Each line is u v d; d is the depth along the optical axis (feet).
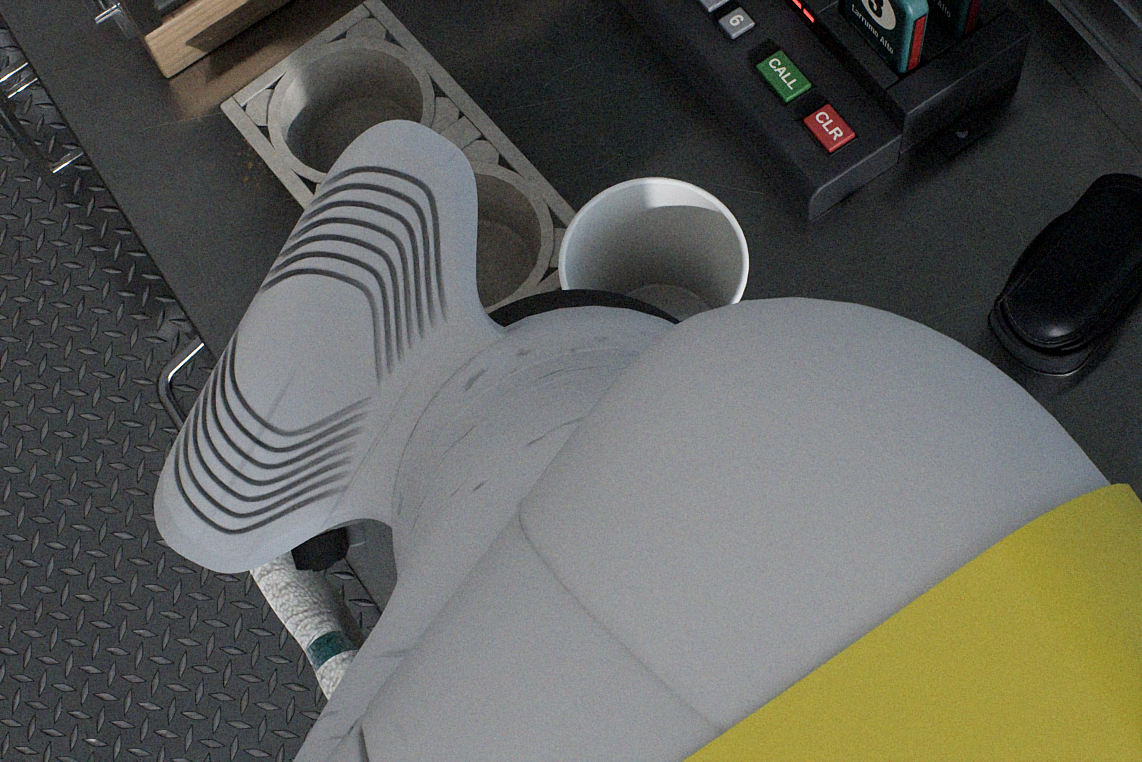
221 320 3.190
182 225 3.265
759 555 0.477
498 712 0.506
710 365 0.524
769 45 3.158
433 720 0.524
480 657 0.522
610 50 3.310
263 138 3.139
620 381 0.559
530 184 3.058
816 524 0.474
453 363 1.049
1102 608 0.453
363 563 3.011
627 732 0.481
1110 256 2.954
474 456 0.813
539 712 0.497
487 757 0.502
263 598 6.153
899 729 0.453
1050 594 0.451
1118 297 2.943
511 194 3.091
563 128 3.261
